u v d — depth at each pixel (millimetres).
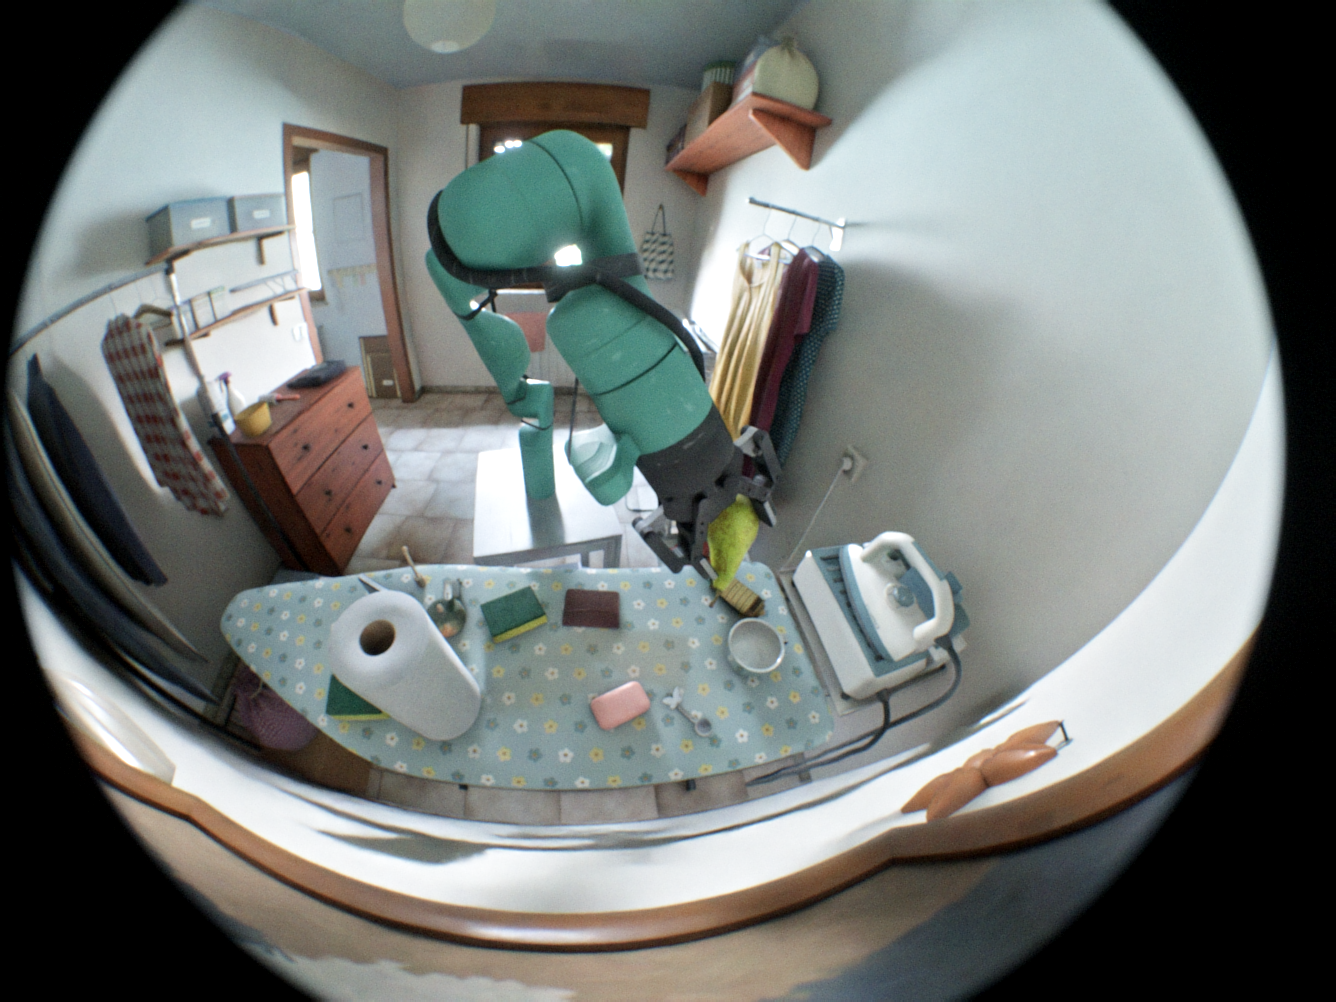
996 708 362
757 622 543
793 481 1237
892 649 409
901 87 514
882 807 173
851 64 644
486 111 1757
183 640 374
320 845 92
